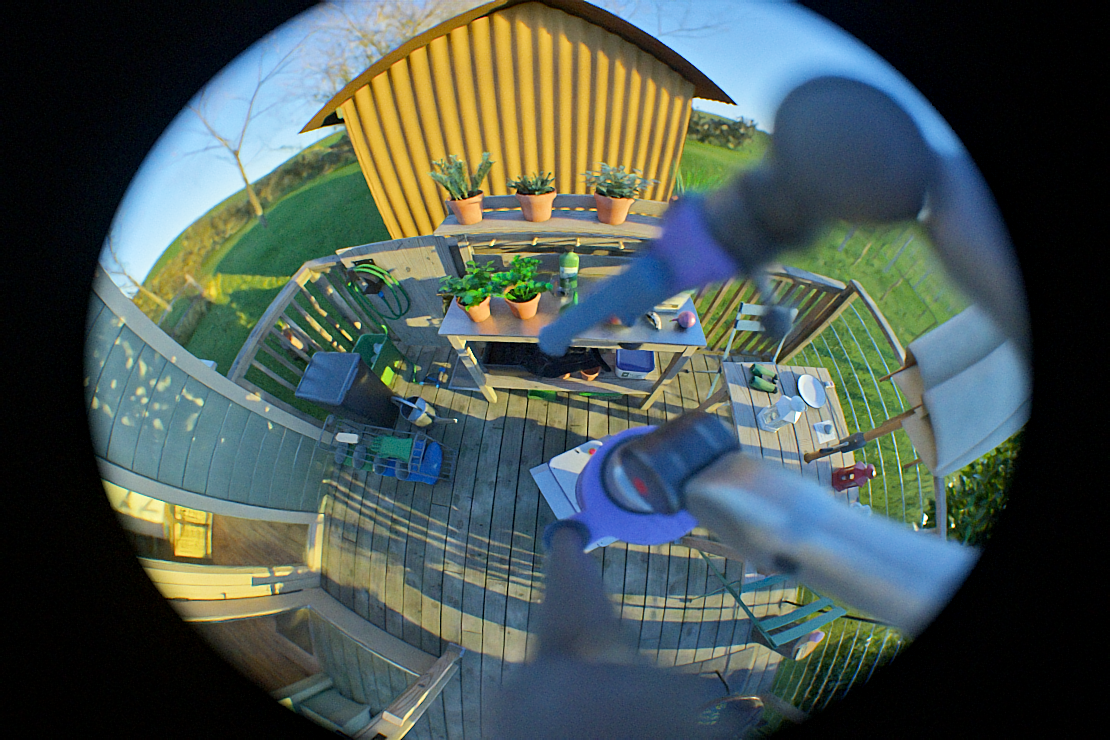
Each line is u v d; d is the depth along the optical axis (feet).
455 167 2.154
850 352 6.514
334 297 4.776
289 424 3.589
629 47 2.508
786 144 0.185
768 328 0.510
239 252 14.717
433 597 3.352
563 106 3.992
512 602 3.424
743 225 0.369
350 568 3.434
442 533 4.166
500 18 1.540
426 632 2.820
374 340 5.917
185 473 1.182
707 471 0.929
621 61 2.907
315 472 4.135
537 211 2.577
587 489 1.662
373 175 4.328
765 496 0.622
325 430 4.643
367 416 4.437
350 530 3.953
